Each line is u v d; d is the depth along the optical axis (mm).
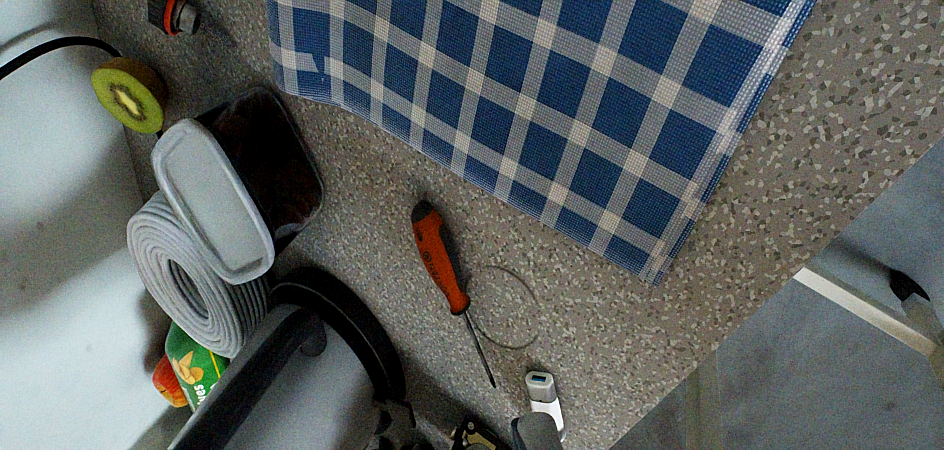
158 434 767
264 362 289
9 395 471
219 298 419
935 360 820
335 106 307
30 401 499
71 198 445
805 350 1162
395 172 309
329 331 383
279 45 273
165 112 391
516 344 333
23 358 469
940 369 804
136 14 365
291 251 422
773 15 167
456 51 238
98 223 485
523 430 113
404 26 245
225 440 264
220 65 345
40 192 415
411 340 396
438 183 295
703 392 584
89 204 466
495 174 262
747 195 208
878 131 174
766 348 1211
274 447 325
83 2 382
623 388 302
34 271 441
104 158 460
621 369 295
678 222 224
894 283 959
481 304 331
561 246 272
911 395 1086
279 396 342
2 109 359
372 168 318
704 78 187
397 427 488
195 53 353
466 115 252
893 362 1071
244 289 434
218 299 423
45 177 413
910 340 839
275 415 334
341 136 318
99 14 390
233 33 321
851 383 1144
